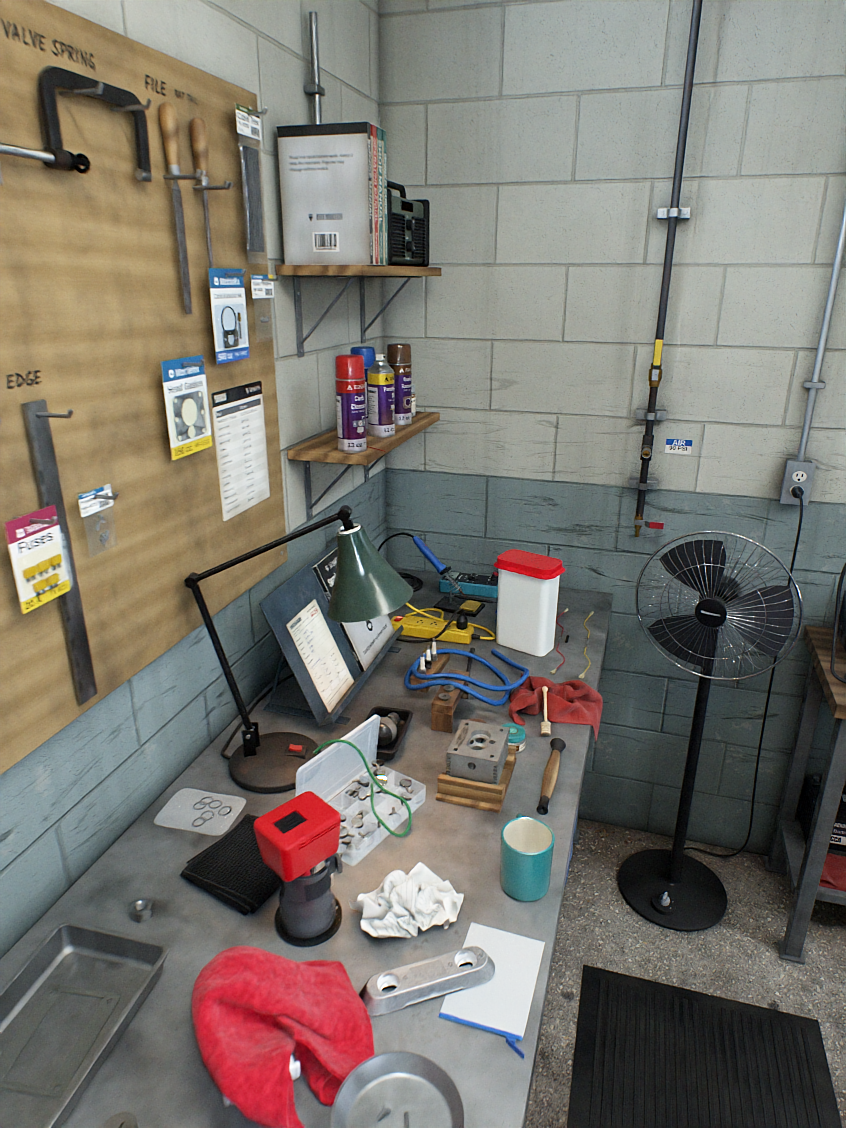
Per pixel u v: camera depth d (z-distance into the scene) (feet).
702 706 6.809
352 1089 2.800
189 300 4.101
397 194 6.863
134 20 3.629
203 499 4.548
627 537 7.342
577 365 6.919
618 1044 6.091
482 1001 3.232
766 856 8.064
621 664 7.829
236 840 4.050
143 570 4.066
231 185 4.094
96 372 3.561
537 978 3.341
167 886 3.833
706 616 6.299
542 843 3.859
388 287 7.182
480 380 7.231
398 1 6.323
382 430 6.078
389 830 4.101
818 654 6.566
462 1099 2.735
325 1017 3.004
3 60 2.896
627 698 7.945
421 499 7.848
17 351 3.109
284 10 4.936
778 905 7.470
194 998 2.859
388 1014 3.175
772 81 5.767
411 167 6.748
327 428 6.325
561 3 5.991
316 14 5.167
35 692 3.412
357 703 5.478
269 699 5.524
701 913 7.284
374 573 4.156
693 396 6.718
